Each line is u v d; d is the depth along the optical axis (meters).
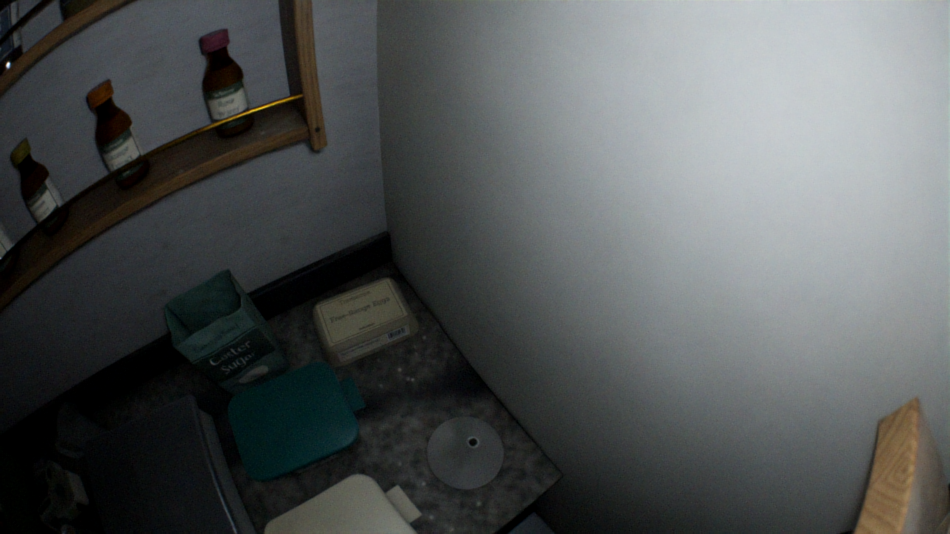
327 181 0.449
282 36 0.269
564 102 0.194
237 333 0.348
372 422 0.438
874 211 0.072
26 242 0.125
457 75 0.265
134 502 0.189
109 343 0.300
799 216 0.106
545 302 0.297
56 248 0.139
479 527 0.354
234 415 0.318
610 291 0.227
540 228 0.263
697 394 0.189
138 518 0.176
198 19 0.200
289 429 0.326
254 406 0.333
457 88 0.272
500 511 0.373
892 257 0.067
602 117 0.177
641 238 0.189
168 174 0.220
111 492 0.176
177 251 0.337
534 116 0.219
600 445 0.313
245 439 0.302
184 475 0.251
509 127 0.243
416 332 0.513
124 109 0.194
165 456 0.256
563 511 0.499
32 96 0.083
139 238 0.283
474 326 0.451
